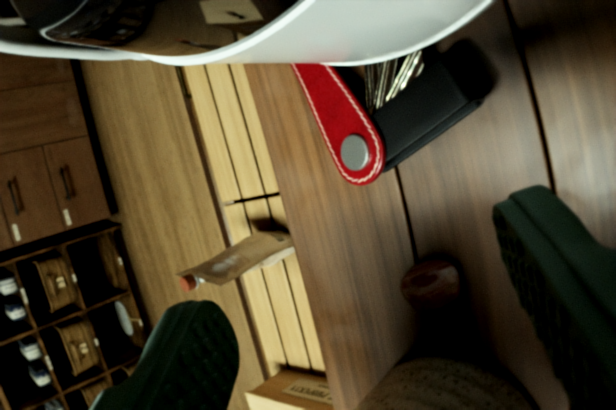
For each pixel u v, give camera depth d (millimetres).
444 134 193
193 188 1677
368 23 103
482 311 198
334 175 251
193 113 1557
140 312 2321
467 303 203
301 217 280
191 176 1666
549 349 53
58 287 2041
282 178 284
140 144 1912
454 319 211
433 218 209
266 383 784
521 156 167
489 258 190
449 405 177
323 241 271
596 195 145
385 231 233
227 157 795
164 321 87
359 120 204
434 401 182
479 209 189
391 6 97
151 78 1711
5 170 1869
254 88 282
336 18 94
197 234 1739
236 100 738
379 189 230
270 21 90
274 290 789
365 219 242
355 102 205
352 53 131
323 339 292
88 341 2109
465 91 158
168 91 1642
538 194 61
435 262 205
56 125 2047
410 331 235
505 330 189
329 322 284
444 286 198
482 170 183
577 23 134
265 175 730
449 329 215
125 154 2049
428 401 183
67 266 2097
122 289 2325
